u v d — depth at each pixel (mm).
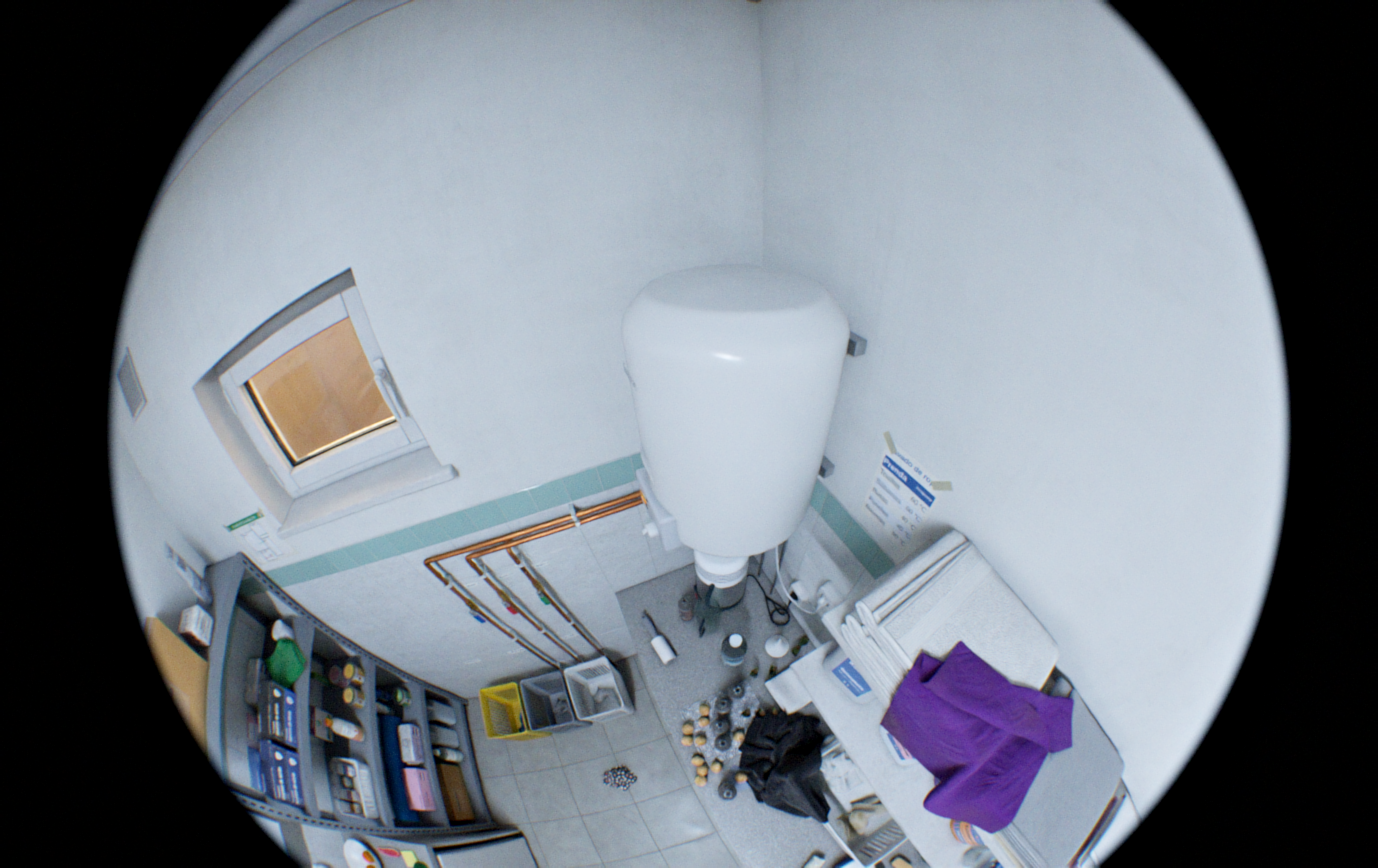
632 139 514
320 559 631
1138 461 176
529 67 345
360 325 522
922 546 532
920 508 557
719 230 702
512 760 1252
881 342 548
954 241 351
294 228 272
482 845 590
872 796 624
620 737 1463
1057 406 282
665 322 450
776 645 1104
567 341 708
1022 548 358
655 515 693
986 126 220
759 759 779
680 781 1258
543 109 412
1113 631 184
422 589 895
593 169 524
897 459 588
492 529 896
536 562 1053
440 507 776
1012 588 375
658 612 1276
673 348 438
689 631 1210
